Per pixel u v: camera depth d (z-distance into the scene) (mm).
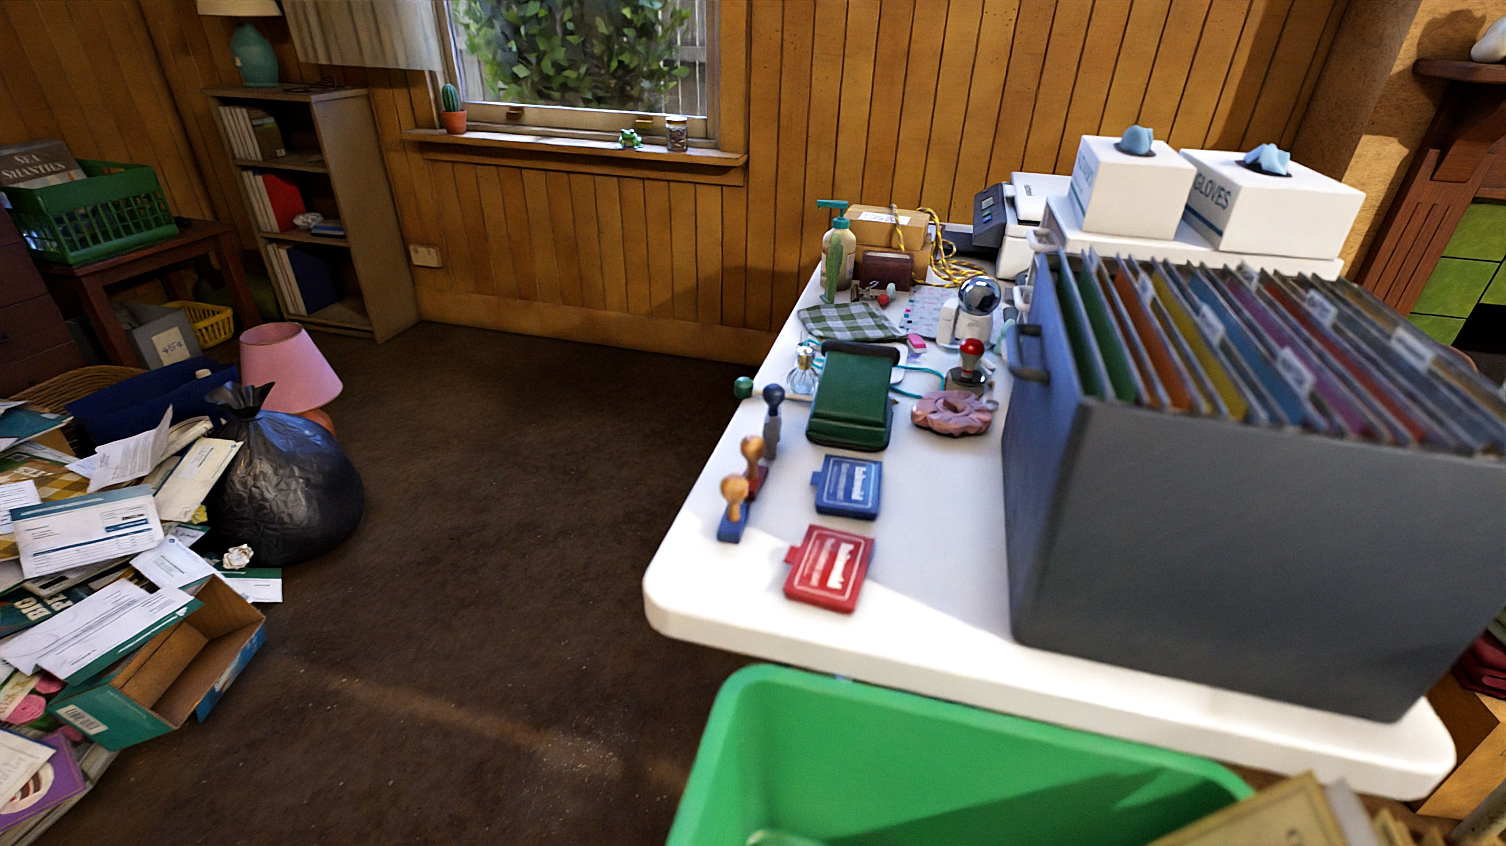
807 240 2449
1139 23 1910
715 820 529
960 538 770
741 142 2320
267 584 1641
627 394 2522
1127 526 544
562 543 1831
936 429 941
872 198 2322
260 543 1641
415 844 1176
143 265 2421
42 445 1663
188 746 1314
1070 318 689
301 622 1579
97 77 2548
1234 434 483
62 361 2219
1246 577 539
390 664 1488
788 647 656
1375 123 1623
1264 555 525
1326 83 1832
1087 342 598
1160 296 734
